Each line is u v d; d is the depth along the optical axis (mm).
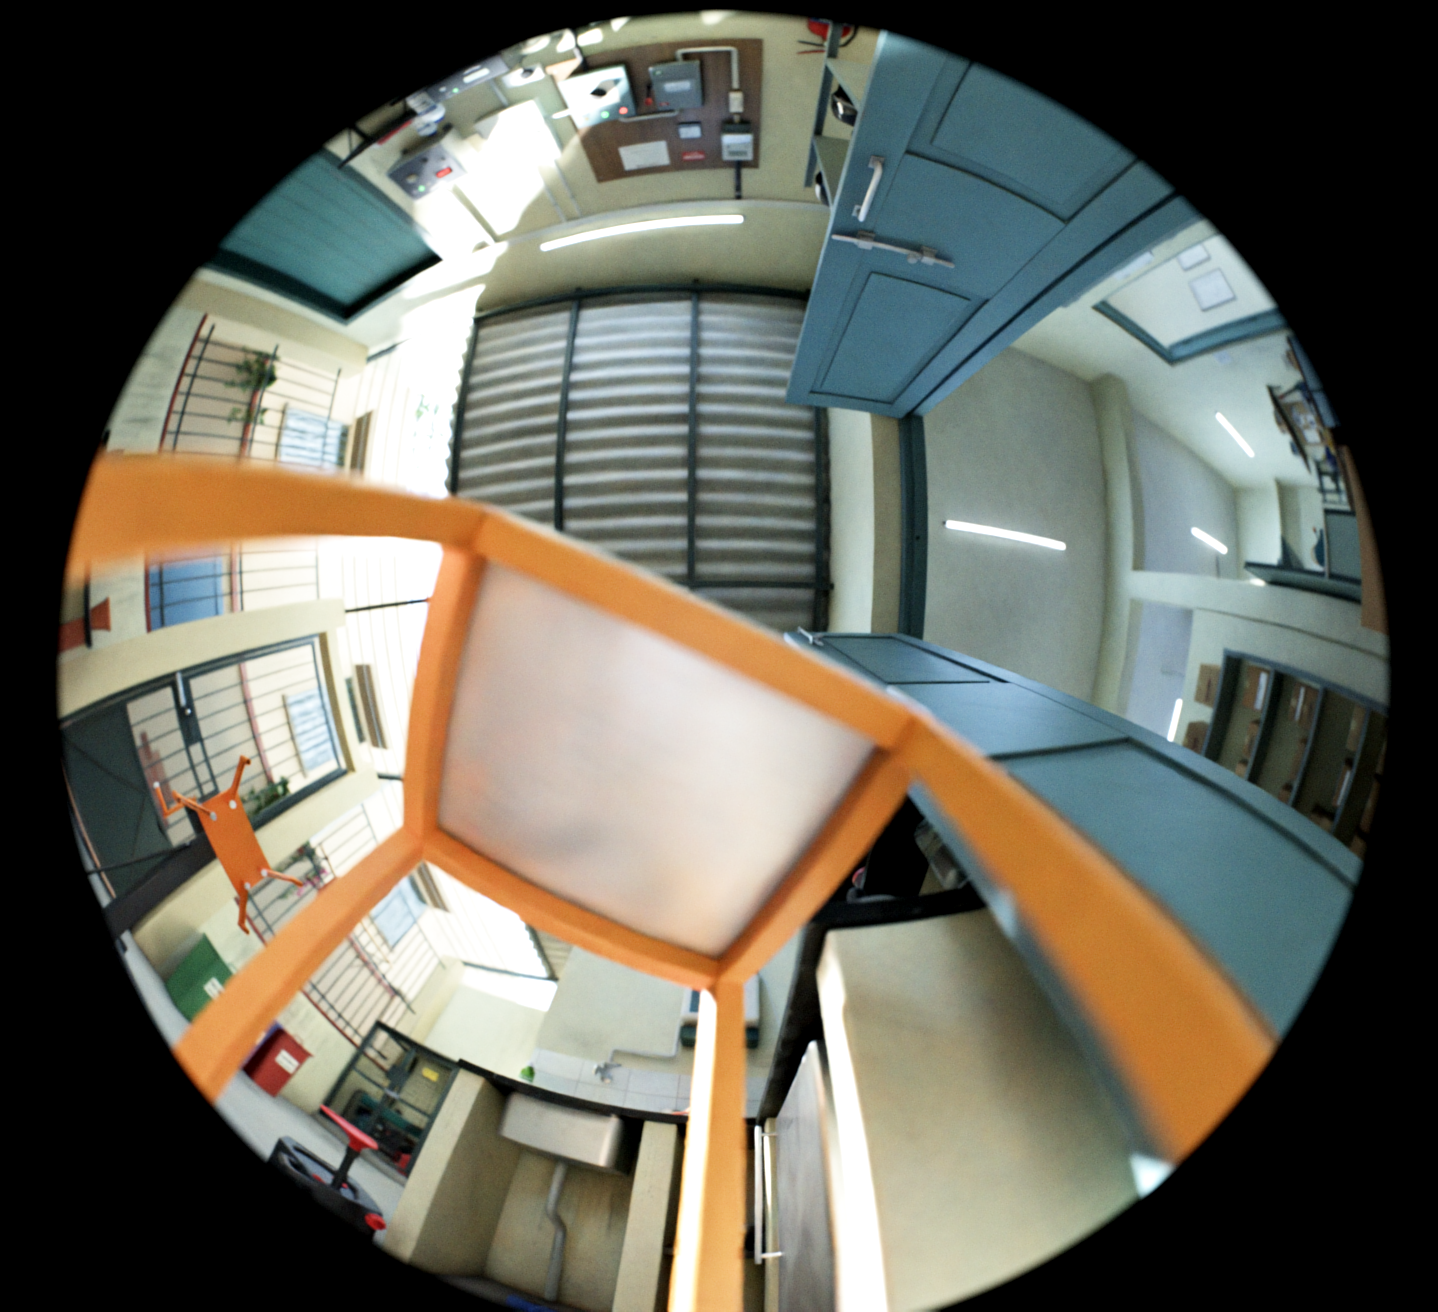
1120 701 2181
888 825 924
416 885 4789
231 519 52
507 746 281
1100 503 2082
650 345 1877
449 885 5665
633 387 1956
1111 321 963
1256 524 1408
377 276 865
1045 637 2394
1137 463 1688
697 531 2201
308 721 3101
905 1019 222
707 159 672
